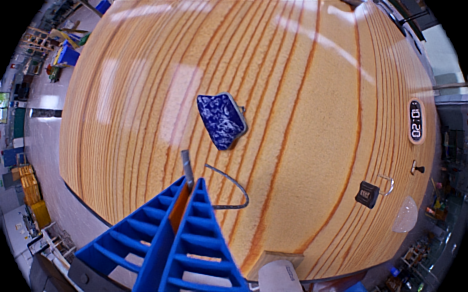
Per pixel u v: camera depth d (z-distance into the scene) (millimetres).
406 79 206
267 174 256
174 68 230
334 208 267
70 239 1405
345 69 223
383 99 228
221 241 54
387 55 201
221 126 219
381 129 240
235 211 266
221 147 229
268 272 242
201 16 210
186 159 79
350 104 235
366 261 311
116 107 239
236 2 203
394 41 180
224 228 272
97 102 235
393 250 322
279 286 193
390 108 230
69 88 223
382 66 212
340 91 232
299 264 291
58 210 1289
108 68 223
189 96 238
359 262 307
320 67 226
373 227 282
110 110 239
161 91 236
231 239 276
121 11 189
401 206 276
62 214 1290
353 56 216
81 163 258
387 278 1766
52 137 1063
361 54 213
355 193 262
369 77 222
